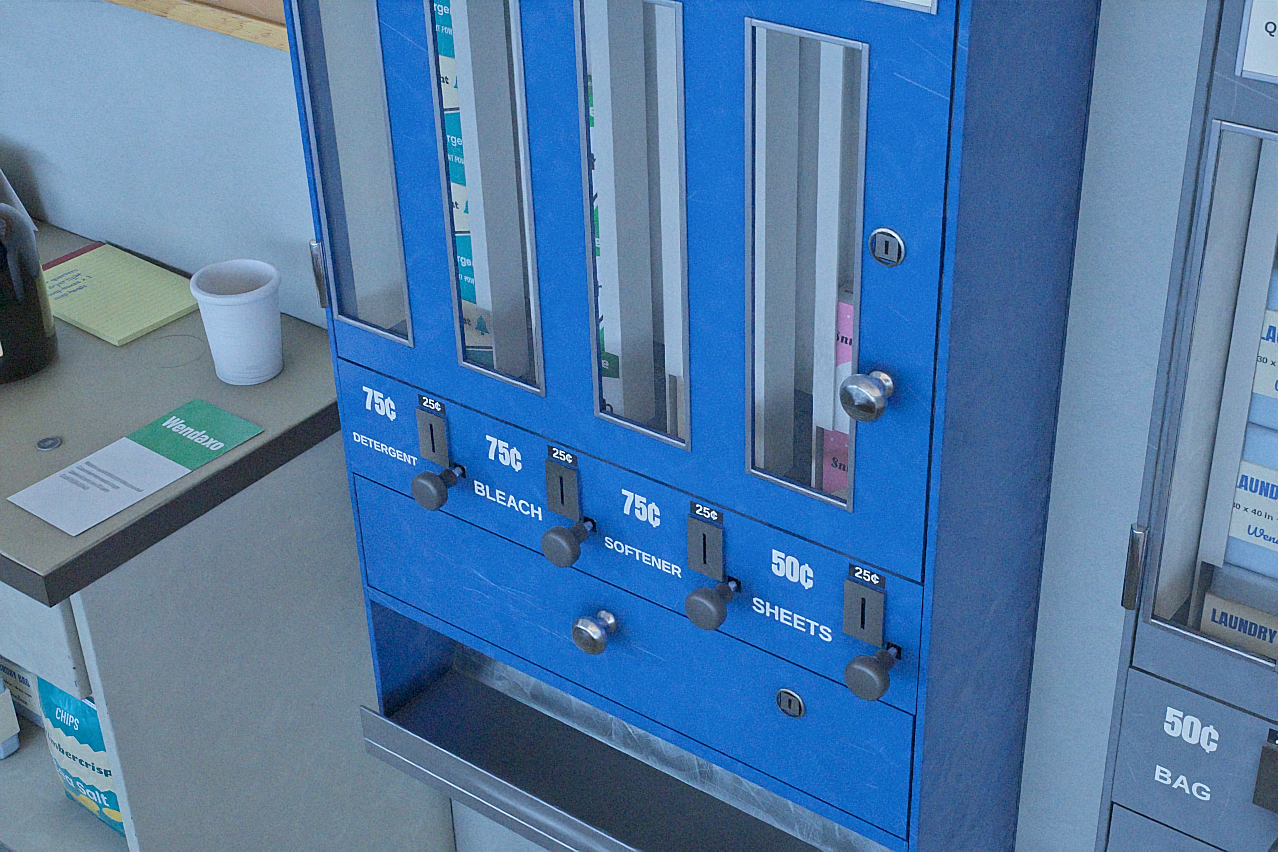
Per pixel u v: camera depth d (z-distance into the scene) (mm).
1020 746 1538
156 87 1877
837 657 1373
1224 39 985
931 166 1131
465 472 1547
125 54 1884
